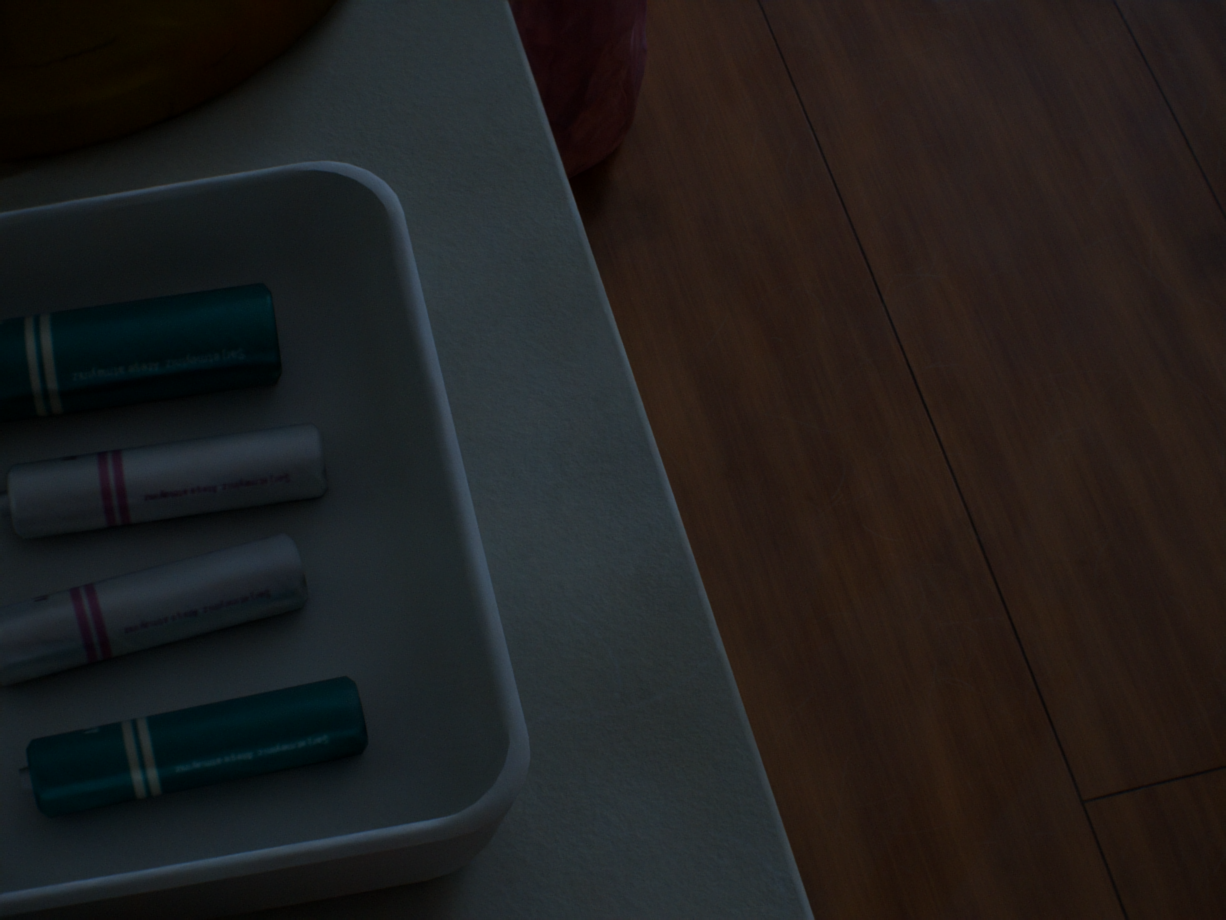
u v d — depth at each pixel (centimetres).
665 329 138.9
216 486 38.9
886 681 127.4
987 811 123.6
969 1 152.6
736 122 147.0
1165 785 124.5
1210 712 126.7
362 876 35.4
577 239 43.1
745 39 150.5
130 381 39.7
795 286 140.6
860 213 143.5
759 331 138.9
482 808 34.9
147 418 40.5
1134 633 129.1
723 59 149.6
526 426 41.1
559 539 39.9
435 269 42.7
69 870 36.3
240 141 44.2
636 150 145.7
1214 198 144.7
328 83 44.9
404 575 38.8
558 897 36.7
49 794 36.0
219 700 37.8
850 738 125.7
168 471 38.8
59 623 37.3
